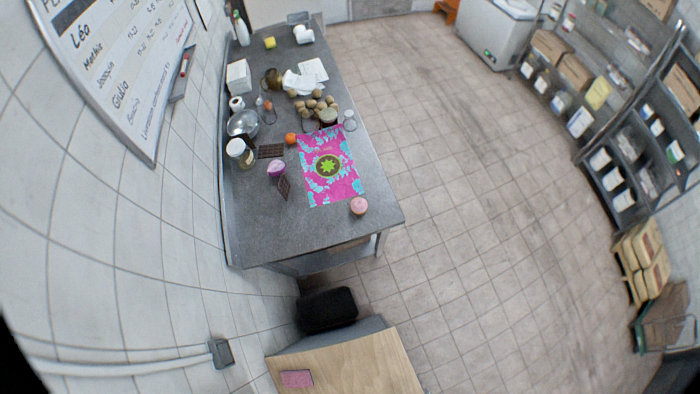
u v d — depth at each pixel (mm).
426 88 2532
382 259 1632
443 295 1475
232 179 971
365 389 561
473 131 2232
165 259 409
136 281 286
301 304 1236
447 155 2090
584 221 1683
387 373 596
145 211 399
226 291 625
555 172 1978
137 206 375
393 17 3380
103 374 86
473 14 2627
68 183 190
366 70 2680
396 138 2185
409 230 1745
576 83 1773
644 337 739
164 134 564
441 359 1213
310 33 1431
